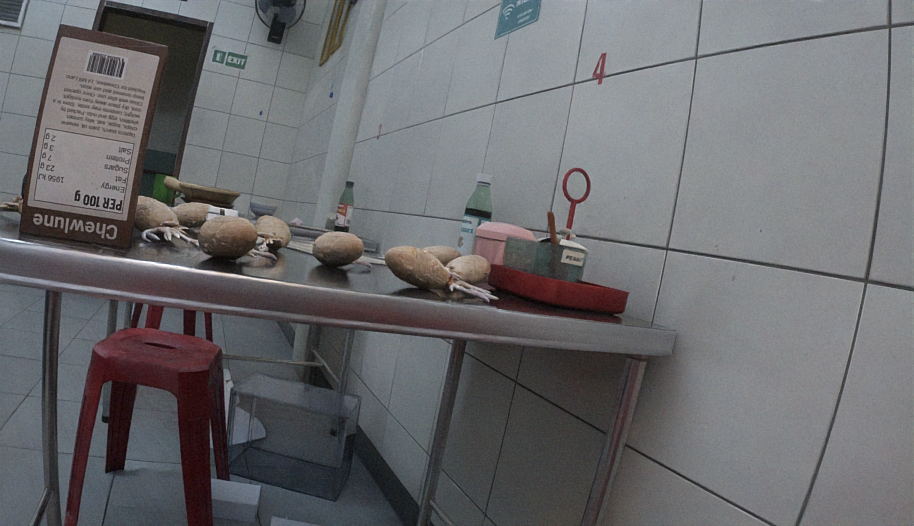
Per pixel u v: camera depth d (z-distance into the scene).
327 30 3.606
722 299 0.646
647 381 0.740
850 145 0.503
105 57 0.388
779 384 0.554
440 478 1.241
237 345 2.795
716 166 0.678
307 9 3.983
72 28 0.367
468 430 1.161
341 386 1.880
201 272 0.406
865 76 0.486
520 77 1.173
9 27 2.926
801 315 0.542
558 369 0.924
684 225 0.719
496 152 1.225
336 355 2.158
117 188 0.414
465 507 1.123
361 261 0.690
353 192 2.269
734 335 0.622
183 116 4.849
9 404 1.377
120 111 0.404
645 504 0.699
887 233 0.458
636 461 0.731
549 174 1.029
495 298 0.590
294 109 4.085
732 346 0.622
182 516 1.151
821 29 0.537
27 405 1.417
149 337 1.133
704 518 0.608
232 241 0.447
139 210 0.546
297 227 1.736
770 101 0.605
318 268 0.591
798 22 0.566
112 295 0.374
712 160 0.685
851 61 0.501
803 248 0.550
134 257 0.387
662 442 0.695
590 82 0.946
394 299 0.487
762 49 0.618
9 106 3.041
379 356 1.712
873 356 0.456
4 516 0.888
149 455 1.391
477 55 1.387
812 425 0.506
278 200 4.145
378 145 2.051
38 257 0.343
